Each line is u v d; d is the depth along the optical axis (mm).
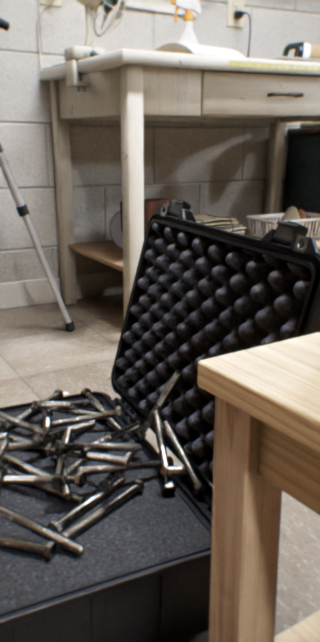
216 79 1591
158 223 1009
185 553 652
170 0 2070
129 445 838
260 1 2247
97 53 1642
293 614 744
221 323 773
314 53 1873
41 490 778
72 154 2039
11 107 1907
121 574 622
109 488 749
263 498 457
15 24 1857
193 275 870
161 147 2196
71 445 786
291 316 672
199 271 851
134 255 1599
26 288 2065
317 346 484
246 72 1655
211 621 512
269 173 2408
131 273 1608
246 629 483
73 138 2028
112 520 718
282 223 694
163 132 2185
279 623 730
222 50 1650
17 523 679
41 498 761
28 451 874
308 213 2247
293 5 2321
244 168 2399
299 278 682
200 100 1588
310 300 633
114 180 2137
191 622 690
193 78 1562
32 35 1888
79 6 1936
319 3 2376
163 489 762
